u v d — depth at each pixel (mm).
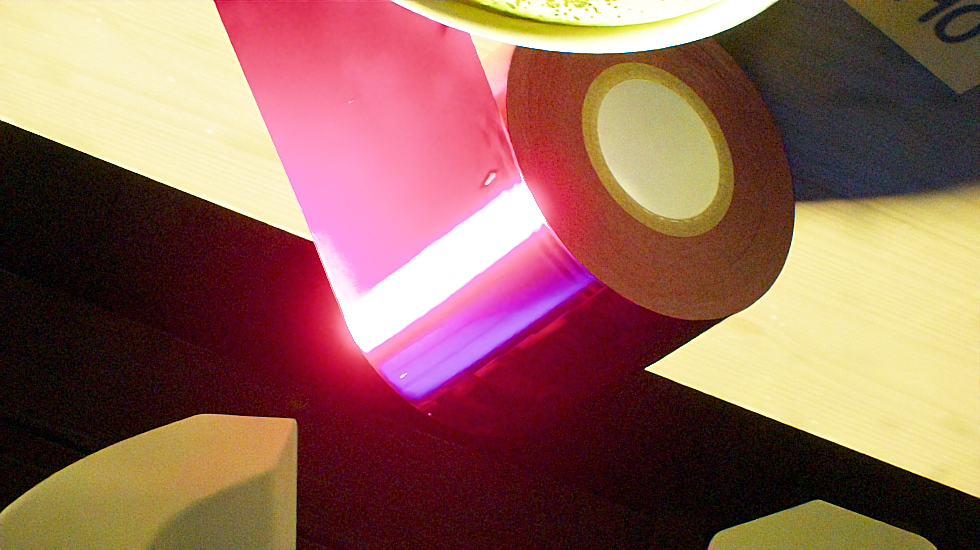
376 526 1964
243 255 1920
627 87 375
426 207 371
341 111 384
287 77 394
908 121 395
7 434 1914
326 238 395
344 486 1974
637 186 394
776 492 2029
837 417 479
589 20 292
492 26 295
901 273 432
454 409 393
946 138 396
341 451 1990
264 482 229
